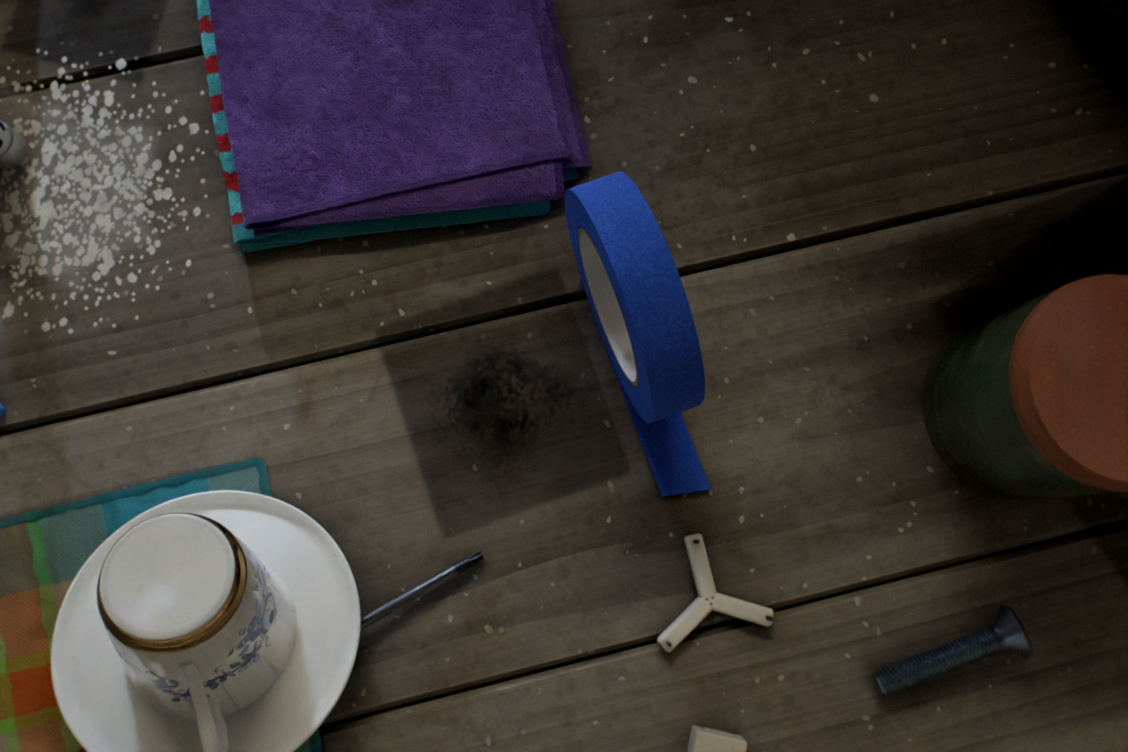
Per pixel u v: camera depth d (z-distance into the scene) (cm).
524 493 46.6
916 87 49.9
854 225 48.8
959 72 50.1
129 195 47.9
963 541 46.8
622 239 38.1
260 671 40.5
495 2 48.4
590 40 49.8
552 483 46.7
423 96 47.7
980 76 50.1
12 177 48.1
